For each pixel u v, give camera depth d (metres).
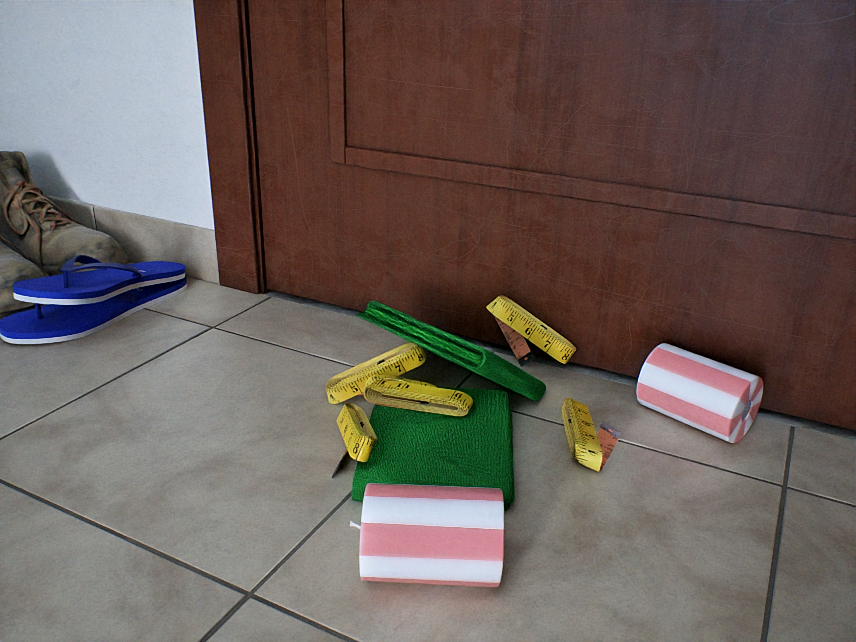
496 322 0.897
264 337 0.927
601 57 0.734
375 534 0.521
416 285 0.931
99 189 1.134
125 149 1.078
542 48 0.757
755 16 0.662
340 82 0.873
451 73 0.811
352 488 0.658
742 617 0.534
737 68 0.683
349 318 0.985
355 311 1.006
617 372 0.847
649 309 0.803
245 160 0.972
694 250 0.759
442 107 0.830
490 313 0.896
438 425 0.714
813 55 0.652
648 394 0.763
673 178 0.743
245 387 0.813
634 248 0.787
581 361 0.863
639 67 0.721
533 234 0.834
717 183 0.726
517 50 0.769
